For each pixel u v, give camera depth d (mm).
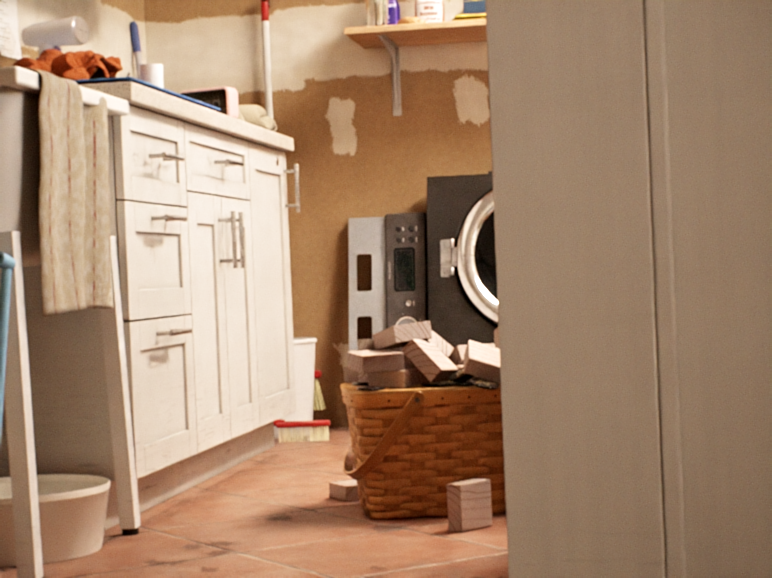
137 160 3349
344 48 5214
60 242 2812
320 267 5238
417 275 5093
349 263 5154
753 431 1037
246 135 4147
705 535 1049
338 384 5234
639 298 1048
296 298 5252
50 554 2892
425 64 5173
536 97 1068
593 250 1058
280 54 5248
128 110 3198
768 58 1029
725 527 1044
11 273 2667
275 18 5249
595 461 1060
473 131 5151
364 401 3222
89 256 2993
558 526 1070
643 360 1048
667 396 1048
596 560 1062
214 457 4077
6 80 2635
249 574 2704
